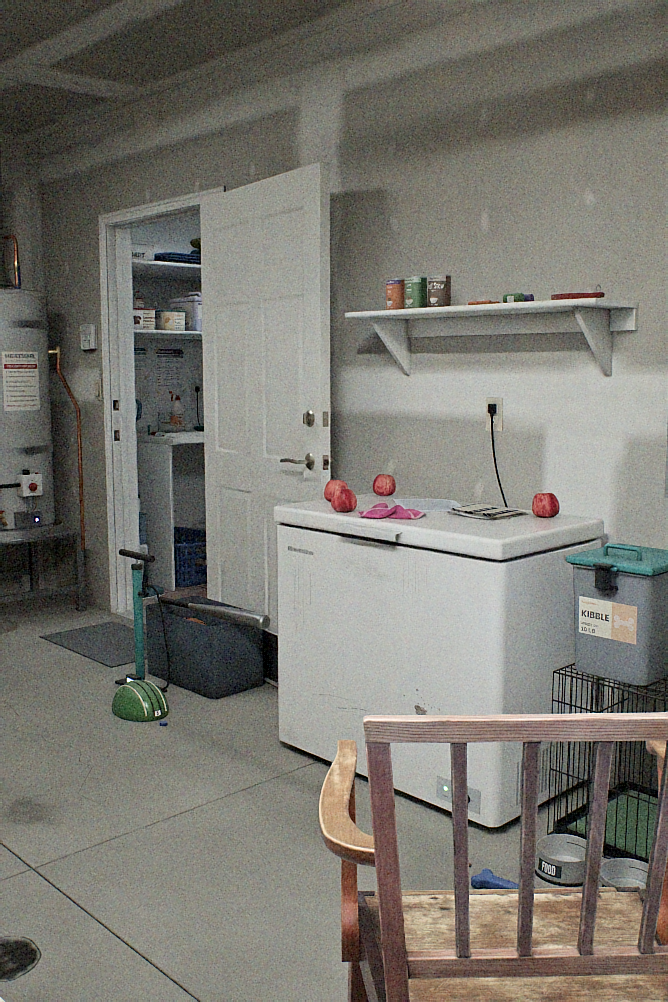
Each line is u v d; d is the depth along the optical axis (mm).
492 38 3100
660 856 1131
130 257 4998
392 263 3508
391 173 3470
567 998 1290
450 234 3303
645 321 2813
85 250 5058
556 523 2818
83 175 5006
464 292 3284
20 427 4909
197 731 3468
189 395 6352
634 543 2908
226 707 3717
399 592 2825
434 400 3424
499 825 2665
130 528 5157
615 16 2784
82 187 5024
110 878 2450
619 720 1088
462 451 3356
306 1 3349
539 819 2776
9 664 4256
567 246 2978
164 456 5621
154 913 2290
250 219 3814
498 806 2654
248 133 4021
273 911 2301
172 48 3838
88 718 3594
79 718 3594
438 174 3316
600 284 2908
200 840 2655
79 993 1985
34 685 3971
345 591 2992
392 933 1139
